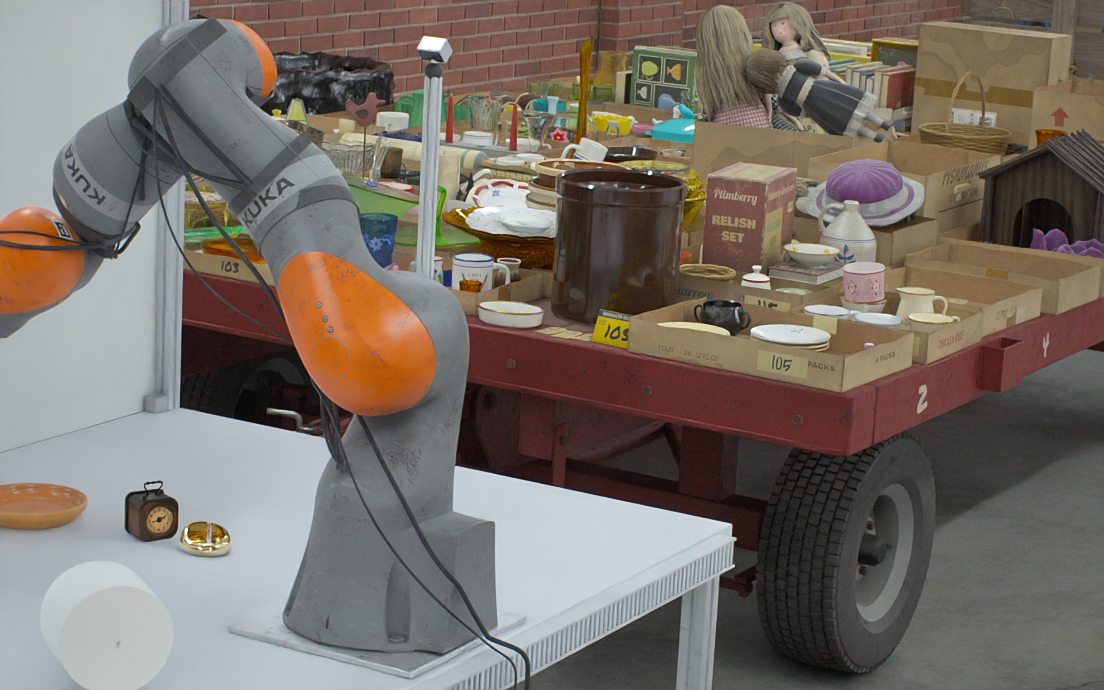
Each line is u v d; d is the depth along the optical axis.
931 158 6.018
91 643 2.952
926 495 5.466
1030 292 5.112
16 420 3.972
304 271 3.110
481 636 3.217
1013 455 7.236
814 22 13.508
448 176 5.685
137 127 3.251
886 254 5.365
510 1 10.967
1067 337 5.306
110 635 2.959
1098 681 5.434
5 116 3.843
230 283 5.103
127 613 2.962
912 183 5.489
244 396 6.155
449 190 5.694
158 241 4.207
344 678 3.071
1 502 3.667
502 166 6.173
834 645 5.223
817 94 6.098
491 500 3.843
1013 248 5.482
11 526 3.569
